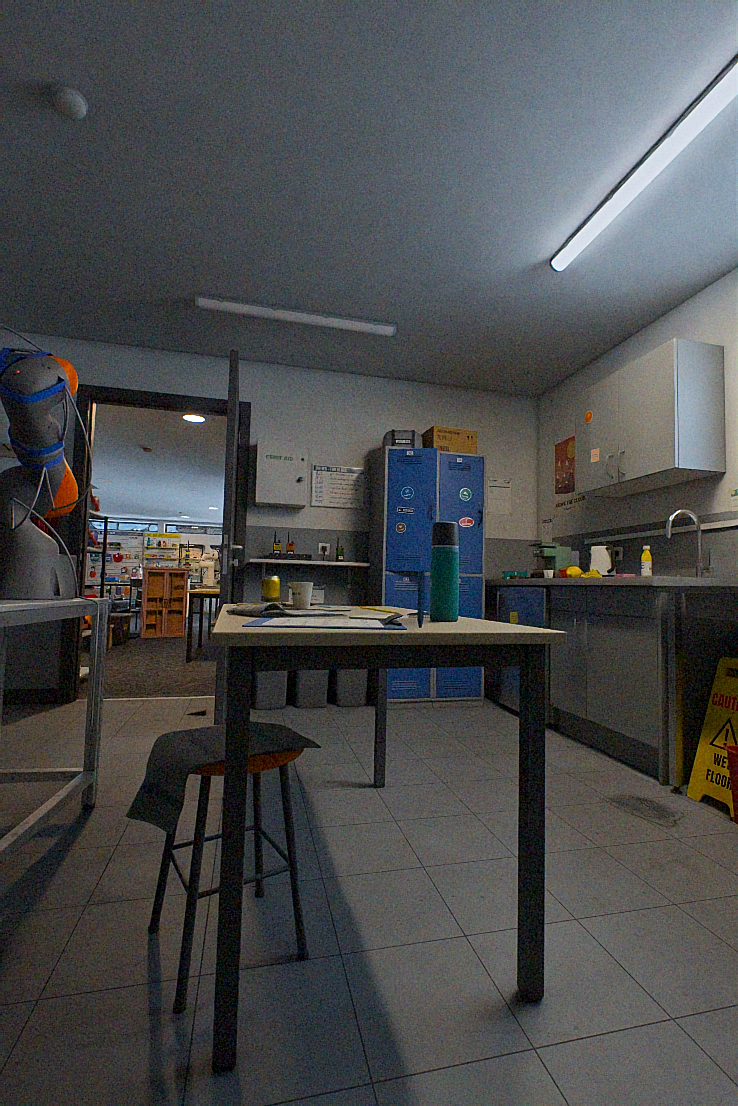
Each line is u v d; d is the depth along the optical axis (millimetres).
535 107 1732
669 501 2910
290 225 2330
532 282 2715
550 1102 813
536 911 1020
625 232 2321
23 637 3311
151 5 1454
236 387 2730
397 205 2192
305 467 3662
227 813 871
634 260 2515
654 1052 906
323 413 3870
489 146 1889
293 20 1484
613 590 2503
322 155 1947
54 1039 902
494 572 4141
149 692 3741
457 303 2933
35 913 1240
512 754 2533
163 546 13360
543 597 3030
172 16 1481
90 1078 833
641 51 1545
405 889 1377
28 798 1887
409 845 1613
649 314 2998
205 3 1446
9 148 1951
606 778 2238
